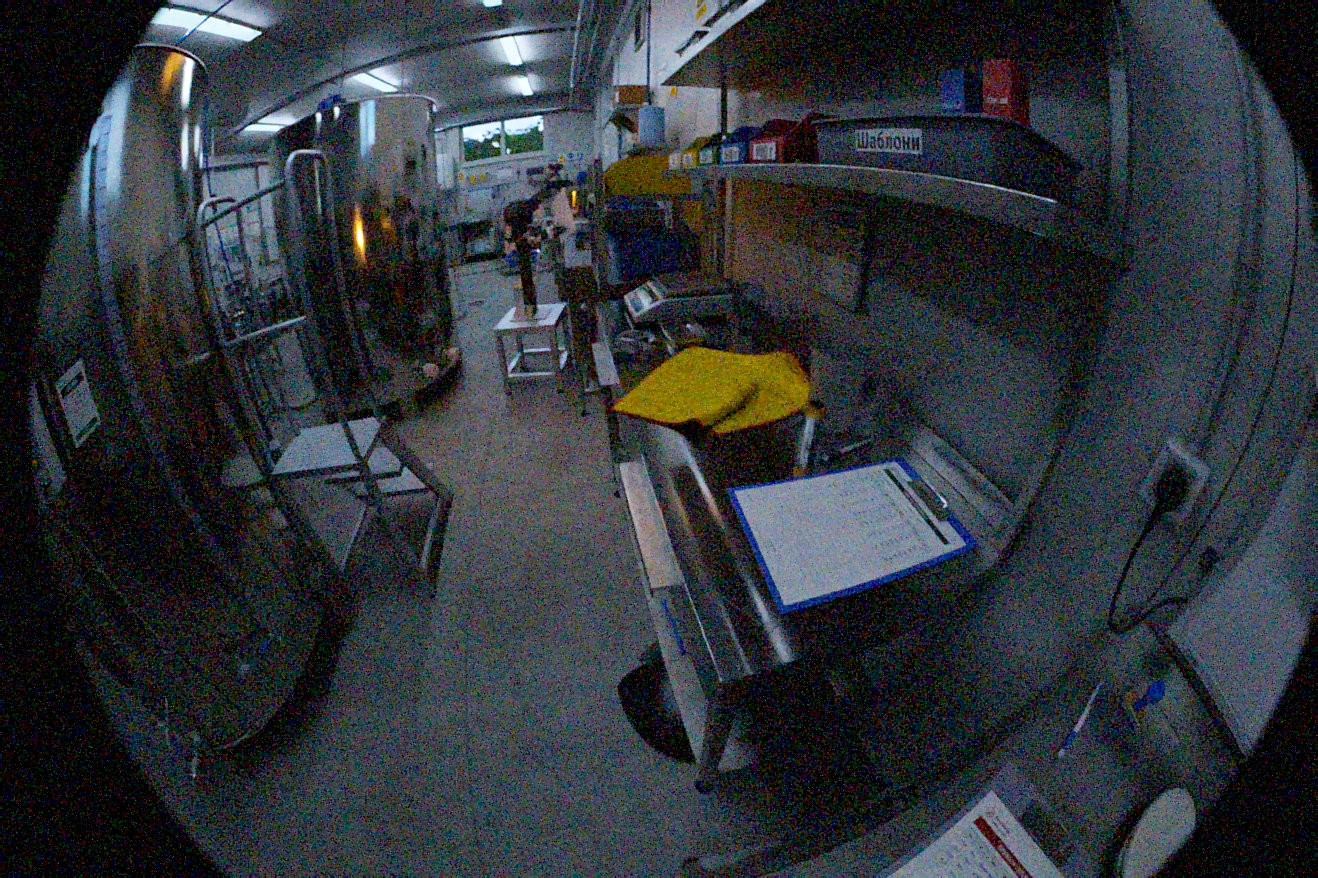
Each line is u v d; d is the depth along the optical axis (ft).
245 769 1.239
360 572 4.459
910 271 2.230
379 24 5.780
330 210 2.698
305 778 1.714
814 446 2.407
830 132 1.567
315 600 3.125
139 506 0.967
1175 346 0.758
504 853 1.887
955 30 1.247
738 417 2.652
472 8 6.999
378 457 4.488
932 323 2.141
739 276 4.802
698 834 2.292
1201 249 0.543
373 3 4.569
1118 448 1.073
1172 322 0.756
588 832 2.246
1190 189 0.503
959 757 1.676
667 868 1.976
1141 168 0.693
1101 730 0.637
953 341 2.004
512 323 8.337
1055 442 1.281
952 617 1.947
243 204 1.790
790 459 2.305
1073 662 1.157
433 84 13.068
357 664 3.265
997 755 0.757
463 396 8.840
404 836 1.695
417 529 5.337
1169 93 0.387
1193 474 0.629
